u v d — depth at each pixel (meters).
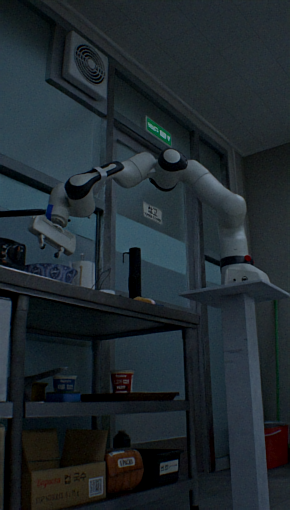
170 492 1.740
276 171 4.405
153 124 3.388
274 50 3.268
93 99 2.861
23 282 1.361
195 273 3.522
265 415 3.855
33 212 1.403
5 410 1.240
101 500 1.468
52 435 1.655
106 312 1.680
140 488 1.680
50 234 1.720
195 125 3.944
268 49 3.257
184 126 3.855
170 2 2.819
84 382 4.596
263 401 3.897
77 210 1.826
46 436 1.631
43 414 1.344
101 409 1.545
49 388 5.251
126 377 1.869
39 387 1.790
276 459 3.179
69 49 2.676
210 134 4.130
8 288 1.324
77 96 2.743
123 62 3.202
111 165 1.864
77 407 1.460
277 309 4.048
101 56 2.908
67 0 2.751
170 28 3.028
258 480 1.597
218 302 1.964
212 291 1.768
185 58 3.312
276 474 2.836
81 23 2.886
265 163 4.492
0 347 1.241
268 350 3.994
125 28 3.005
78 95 2.748
